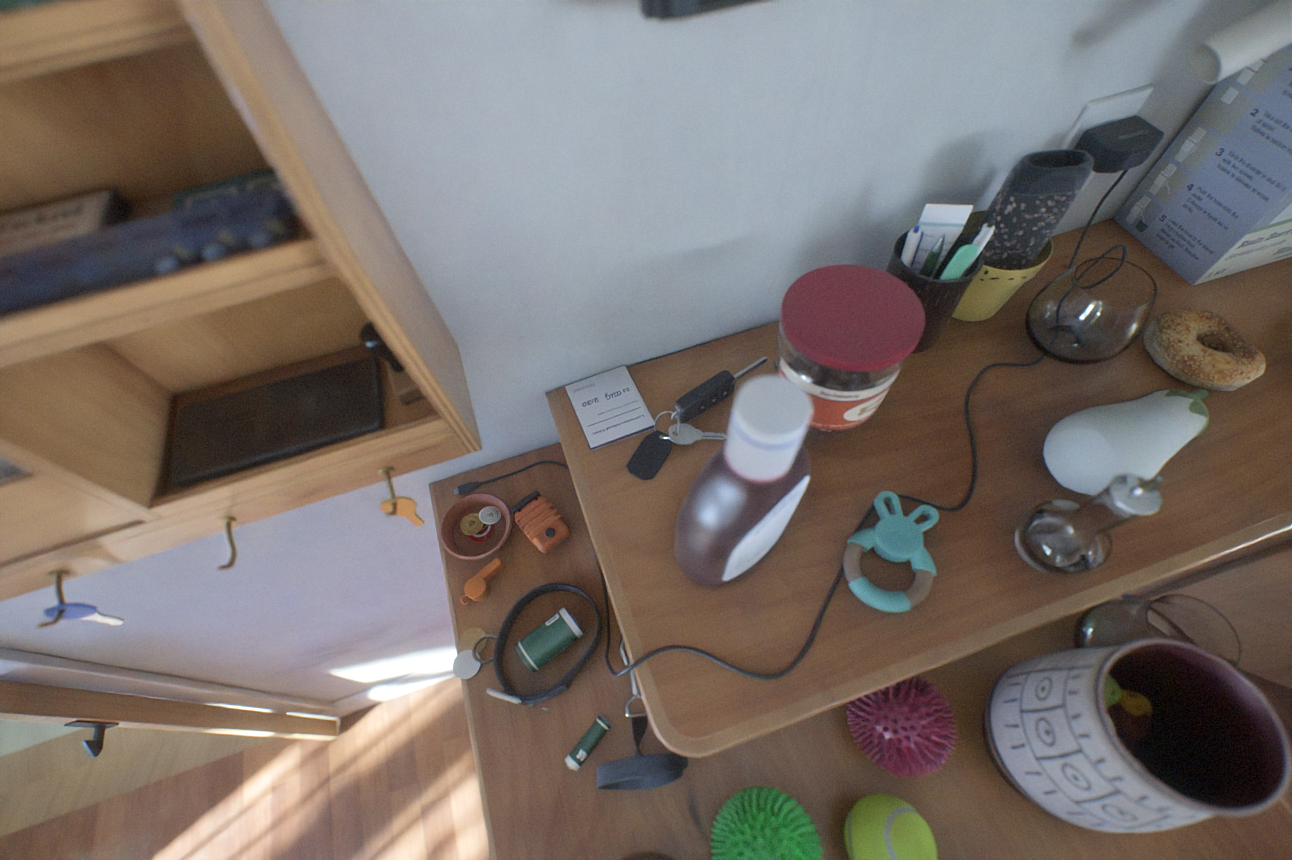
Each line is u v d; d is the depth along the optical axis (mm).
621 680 563
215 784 1342
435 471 681
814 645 465
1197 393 524
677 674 461
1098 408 489
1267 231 576
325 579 817
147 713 893
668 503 540
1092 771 380
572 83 367
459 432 434
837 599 483
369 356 458
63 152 306
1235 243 579
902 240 549
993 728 471
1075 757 389
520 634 593
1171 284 634
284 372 468
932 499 523
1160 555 482
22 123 291
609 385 614
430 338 406
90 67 282
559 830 503
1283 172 527
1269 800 330
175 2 225
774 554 507
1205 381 544
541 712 553
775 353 623
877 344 453
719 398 584
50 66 229
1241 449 527
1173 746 441
